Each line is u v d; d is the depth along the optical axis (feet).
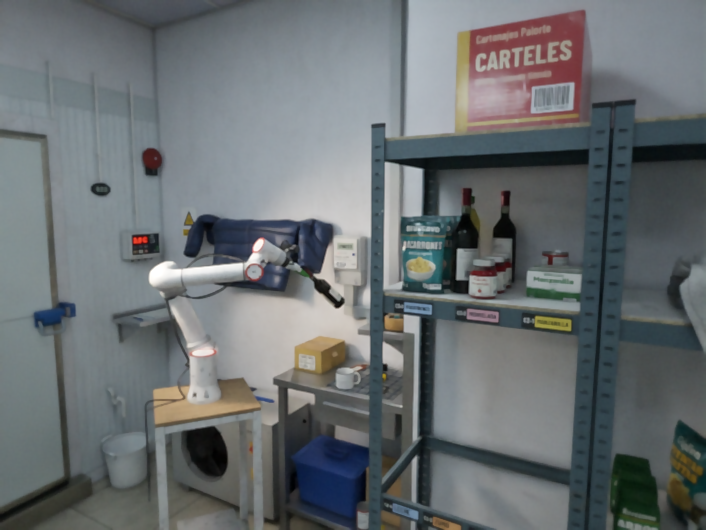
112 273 10.101
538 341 5.301
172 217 10.933
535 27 3.759
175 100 10.514
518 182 5.238
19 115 8.349
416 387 6.093
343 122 8.514
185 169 10.574
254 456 6.793
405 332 6.086
